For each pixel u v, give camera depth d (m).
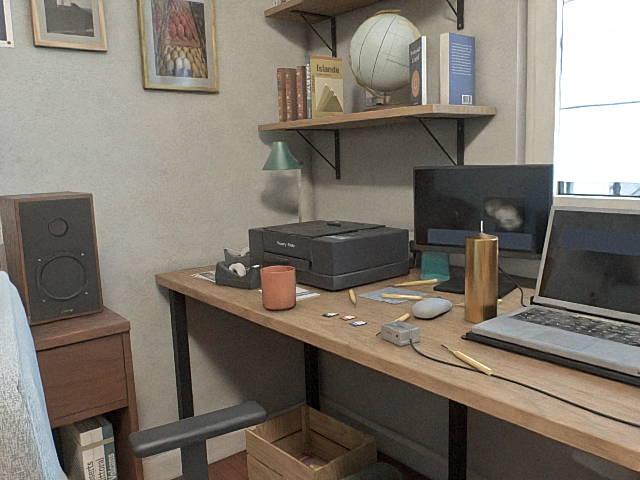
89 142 1.652
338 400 2.241
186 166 1.856
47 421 0.659
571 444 0.718
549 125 1.427
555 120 1.415
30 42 1.526
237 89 1.948
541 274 1.172
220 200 1.949
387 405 2.013
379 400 2.045
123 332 1.345
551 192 1.303
